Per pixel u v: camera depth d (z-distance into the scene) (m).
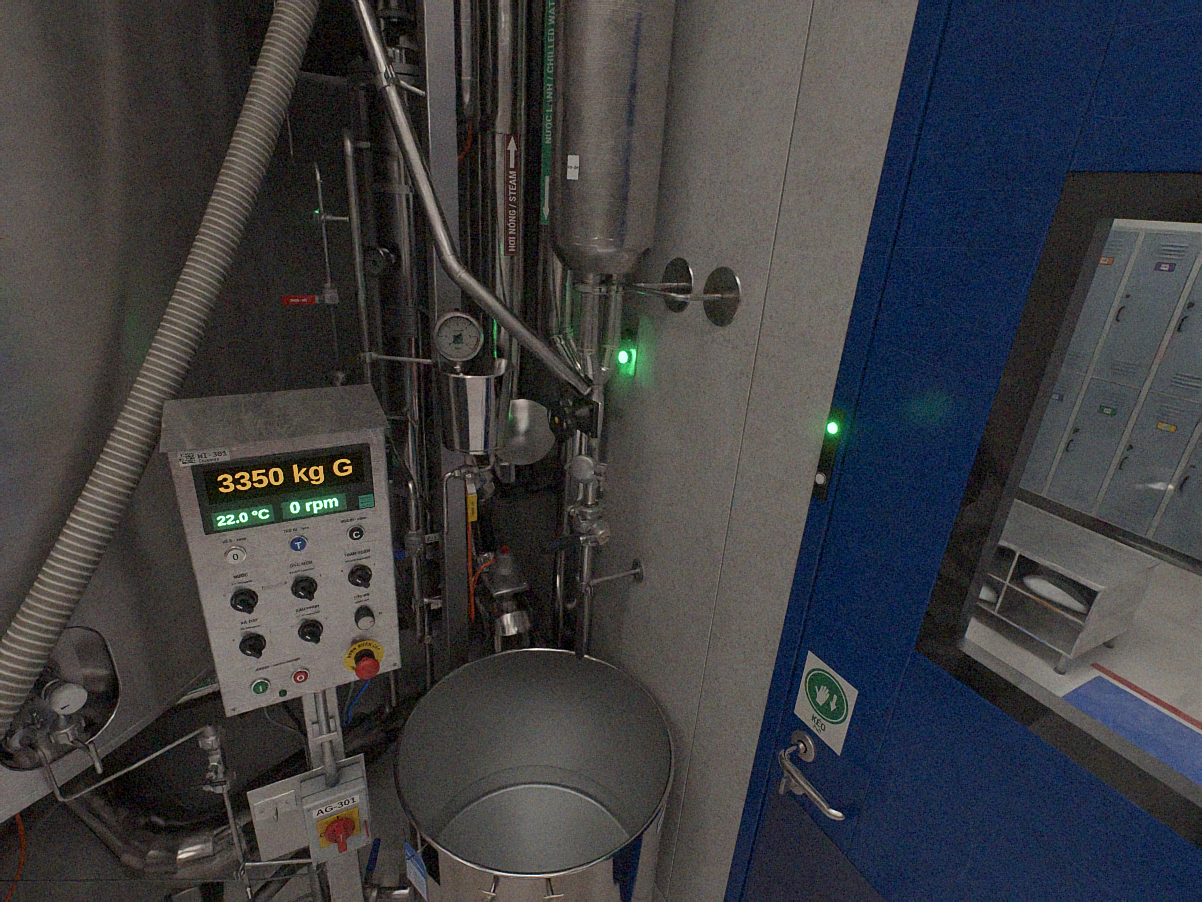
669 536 1.415
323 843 1.176
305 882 1.754
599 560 1.748
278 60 0.992
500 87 1.278
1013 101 0.686
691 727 1.443
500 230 1.385
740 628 1.234
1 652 0.833
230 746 2.152
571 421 1.240
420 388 1.843
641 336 1.405
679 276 1.246
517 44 1.256
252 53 3.186
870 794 0.999
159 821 1.594
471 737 1.706
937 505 0.830
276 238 3.610
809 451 1.014
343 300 3.899
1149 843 0.668
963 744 0.844
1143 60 0.586
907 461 0.860
